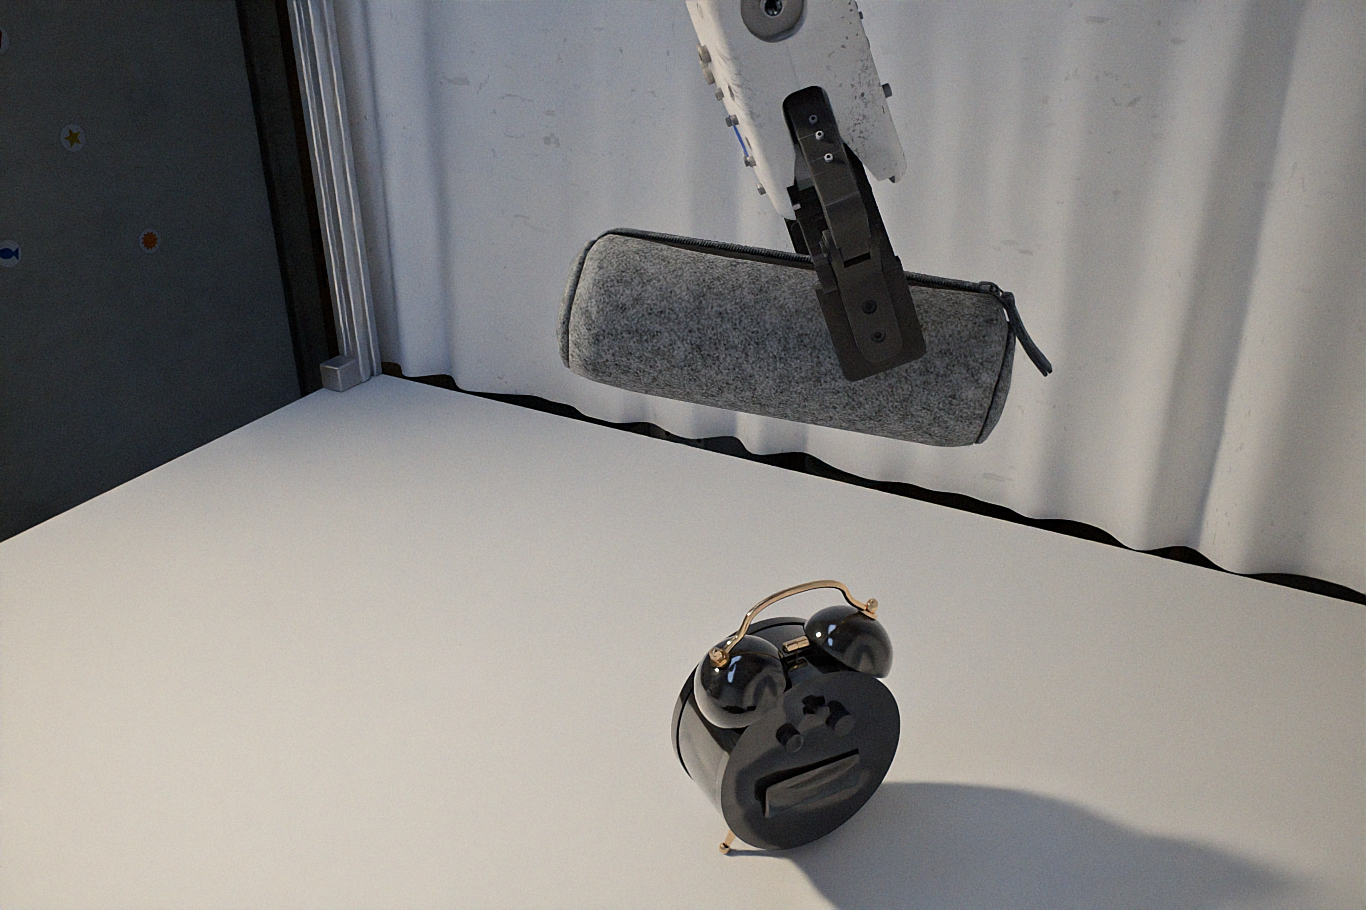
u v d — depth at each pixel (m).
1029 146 0.899
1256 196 0.838
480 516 1.022
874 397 0.475
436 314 1.271
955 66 0.901
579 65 1.056
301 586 0.929
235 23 2.034
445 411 1.214
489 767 0.743
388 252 1.272
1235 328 0.879
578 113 1.075
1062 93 0.871
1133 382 0.928
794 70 0.400
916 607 0.891
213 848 0.686
